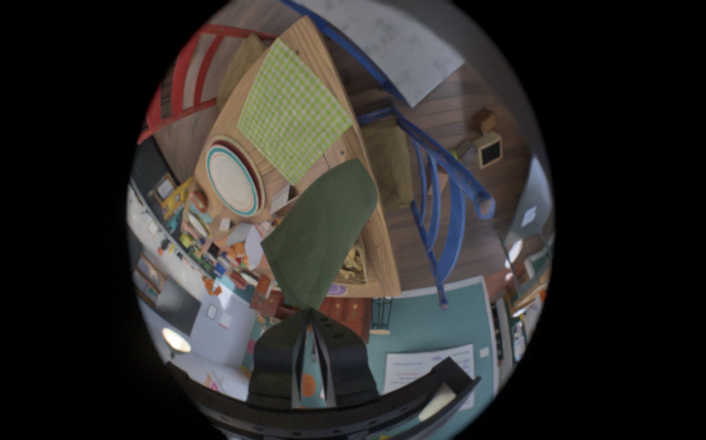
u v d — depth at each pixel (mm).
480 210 133
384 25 130
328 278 140
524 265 1278
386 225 419
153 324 844
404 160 566
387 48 157
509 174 703
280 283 126
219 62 583
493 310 2720
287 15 433
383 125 497
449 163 202
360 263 475
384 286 673
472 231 1234
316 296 130
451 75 513
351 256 436
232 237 488
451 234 304
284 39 153
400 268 1940
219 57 553
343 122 252
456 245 272
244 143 310
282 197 375
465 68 440
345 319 2139
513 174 680
